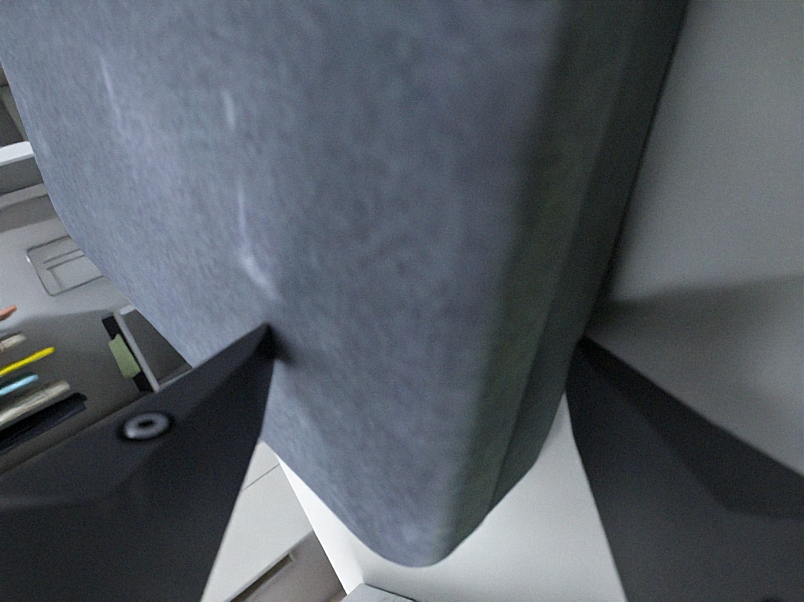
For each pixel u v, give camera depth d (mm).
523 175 67
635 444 93
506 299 80
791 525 61
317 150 86
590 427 110
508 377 95
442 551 123
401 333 91
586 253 95
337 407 118
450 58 63
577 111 66
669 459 83
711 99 89
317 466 140
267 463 1226
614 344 122
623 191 95
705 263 101
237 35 87
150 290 174
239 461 110
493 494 128
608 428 102
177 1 95
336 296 100
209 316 148
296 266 105
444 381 90
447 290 80
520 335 89
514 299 81
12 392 2115
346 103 77
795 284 92
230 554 1164
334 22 72
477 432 99
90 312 2286
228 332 143
